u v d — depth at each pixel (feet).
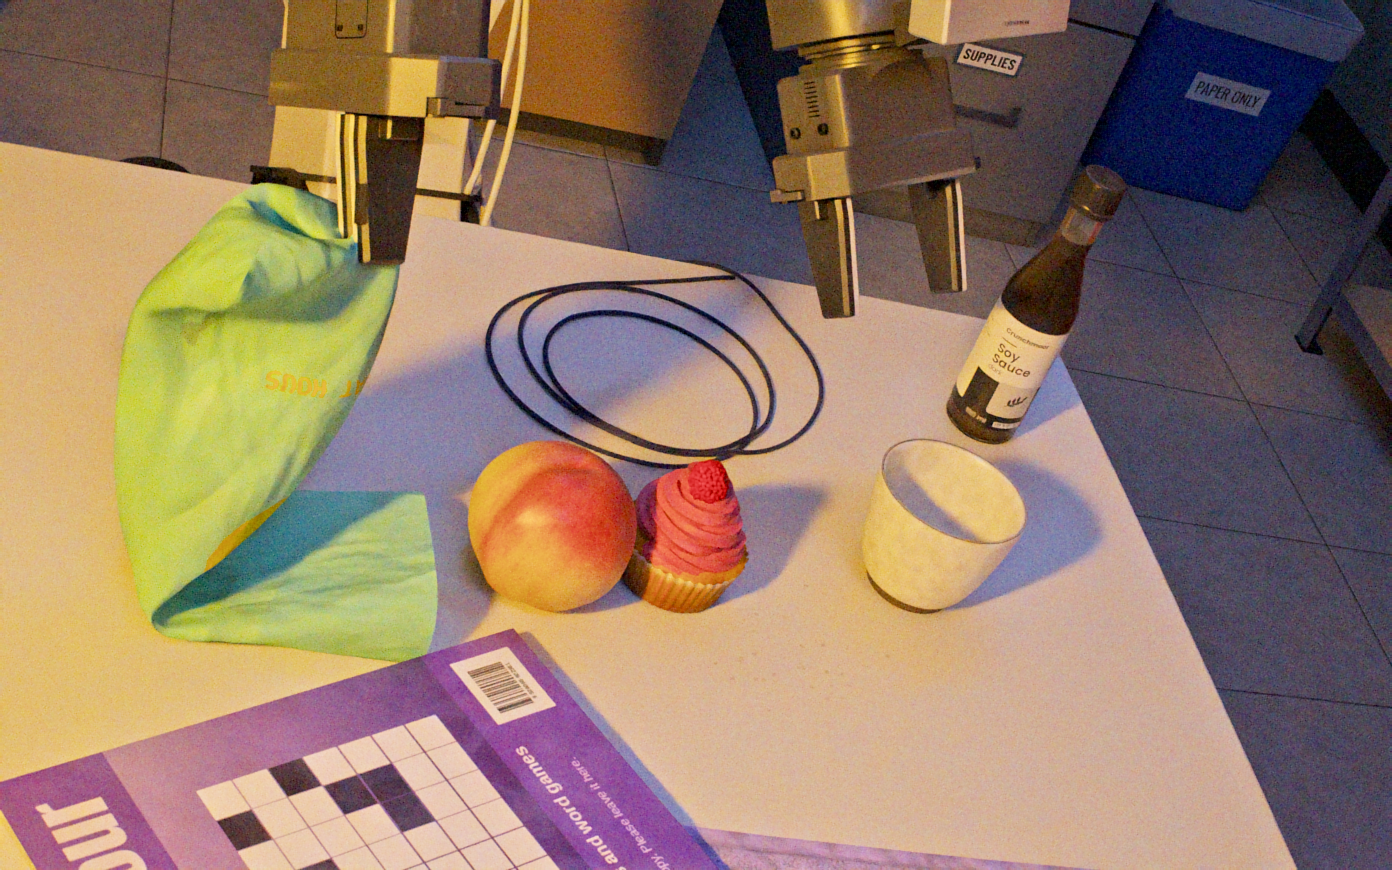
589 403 3.923
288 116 4.835
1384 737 8.192
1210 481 9.256
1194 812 3.574
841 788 3.343
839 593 3.728
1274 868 3.524
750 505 3.842
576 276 4.241
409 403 3.746
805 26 3.535
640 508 3.500
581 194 9.382
